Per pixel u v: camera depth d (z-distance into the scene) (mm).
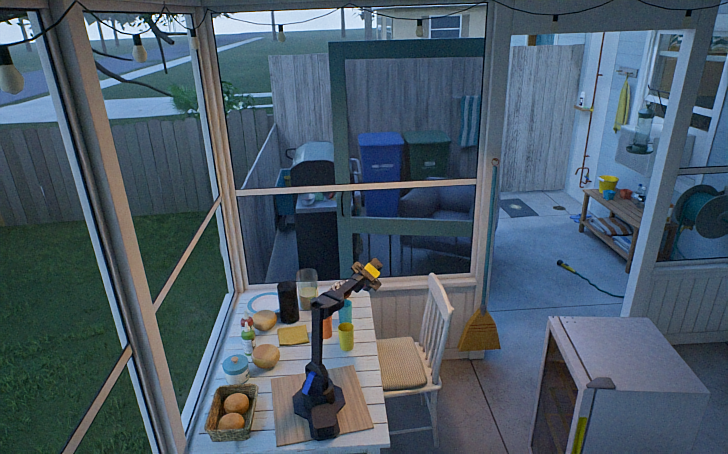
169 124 5564
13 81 847
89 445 2666
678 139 2679
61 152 5633
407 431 2512
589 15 2396
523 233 5018
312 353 1833
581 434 1867
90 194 1262
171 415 1647
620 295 3870
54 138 5564
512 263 4434
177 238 5229
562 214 5442
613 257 4463
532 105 5640
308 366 1860
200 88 2456
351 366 2102
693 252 3883
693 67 2522
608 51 4946
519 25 2401
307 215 3859
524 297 3902
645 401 1771
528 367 3133
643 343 2001
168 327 3647
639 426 1821
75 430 1138
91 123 1218
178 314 3859
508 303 3831
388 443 1725
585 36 5372
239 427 1764
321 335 1794
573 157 5810
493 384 3004
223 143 2609
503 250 4681
